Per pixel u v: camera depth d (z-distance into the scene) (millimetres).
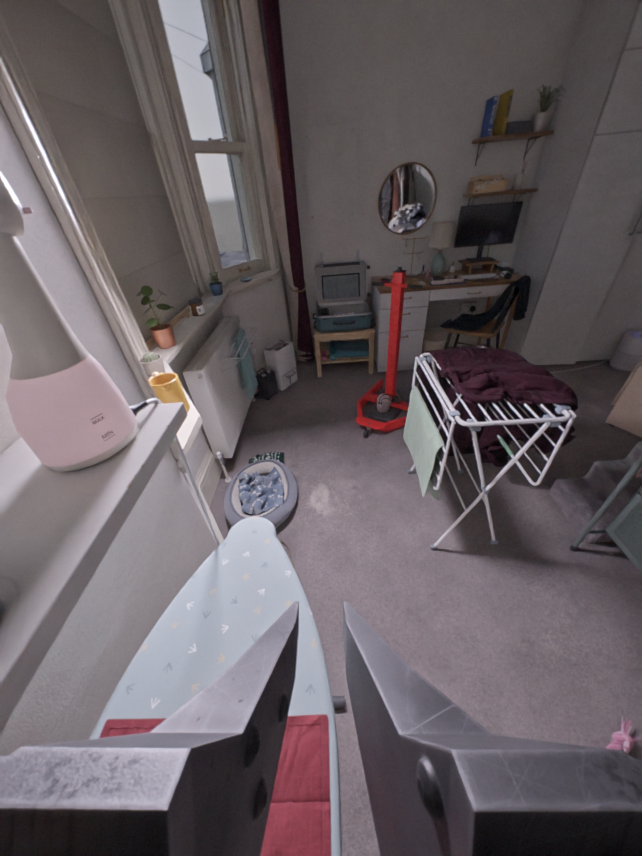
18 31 869
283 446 2261
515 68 2151
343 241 2794
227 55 1946
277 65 1617
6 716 186
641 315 2615
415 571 1466
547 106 2174
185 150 1792
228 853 50
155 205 1533
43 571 240
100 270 1082
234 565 616
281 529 1704
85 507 289
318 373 3026
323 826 354
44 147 886
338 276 2902
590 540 1494
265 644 83
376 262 2898
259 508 1683
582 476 1838
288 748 407
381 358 2908
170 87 1640
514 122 2208
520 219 2688
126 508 302
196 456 1779
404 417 2283
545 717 1042
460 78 2181
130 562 584
